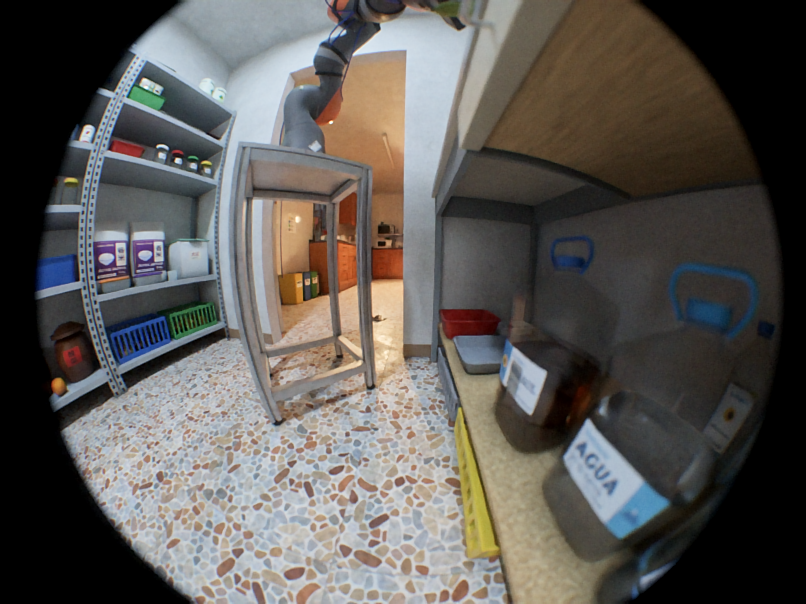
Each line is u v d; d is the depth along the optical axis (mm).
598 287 474
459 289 948
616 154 159
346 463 383
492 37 73
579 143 180
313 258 2926
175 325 684
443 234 895
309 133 470
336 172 499
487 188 661
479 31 85
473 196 775
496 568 113
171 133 347
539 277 851
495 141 245
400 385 763
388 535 205
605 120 109
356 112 1812
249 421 444
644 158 126
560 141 194
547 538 82
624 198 277
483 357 574
